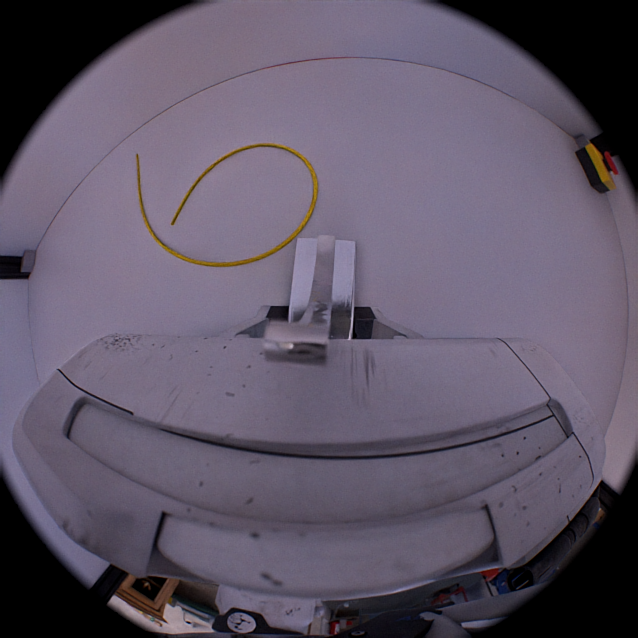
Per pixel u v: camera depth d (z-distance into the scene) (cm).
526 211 10.7
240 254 12.8
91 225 13.4
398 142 11.2
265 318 10.0
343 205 12.1
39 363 17.4
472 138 10.4
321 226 12.3
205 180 12.4
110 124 8.3
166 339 6.6
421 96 10.2
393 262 12.2
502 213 11.1
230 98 11.3
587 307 10.6
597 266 9.7
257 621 6.8
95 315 14.2
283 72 10.6
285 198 12.2
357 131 11.3
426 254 12.0
